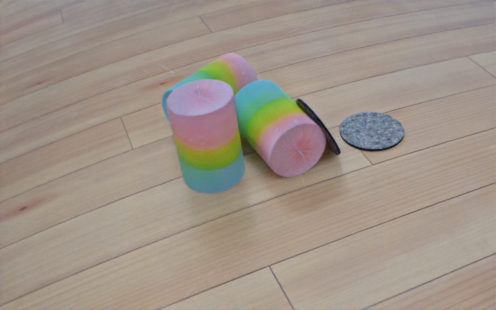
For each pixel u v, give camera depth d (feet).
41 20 2.913
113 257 1.702
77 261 1.697
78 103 2.263
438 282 1.620
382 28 2.587
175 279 1.643
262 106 1.808
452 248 1.697
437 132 2.050
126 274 1.659
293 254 1.691
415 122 2.088
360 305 1.575
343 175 1.901
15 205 1.874
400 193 1.845
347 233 1.738
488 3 2.825
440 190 1.853
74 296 1.613
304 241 1.721
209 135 1.666
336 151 1.891
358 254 1.687
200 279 1.641
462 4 2.800
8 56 2.646
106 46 2.591
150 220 1.794
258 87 1.864
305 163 1.879
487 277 1.628
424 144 2.004
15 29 2.877
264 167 1.935
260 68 2.355
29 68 2.523
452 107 2.154
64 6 3.015
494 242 1.711
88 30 2.740
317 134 1.807
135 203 1.846
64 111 2.232
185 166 1.791
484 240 1.716
